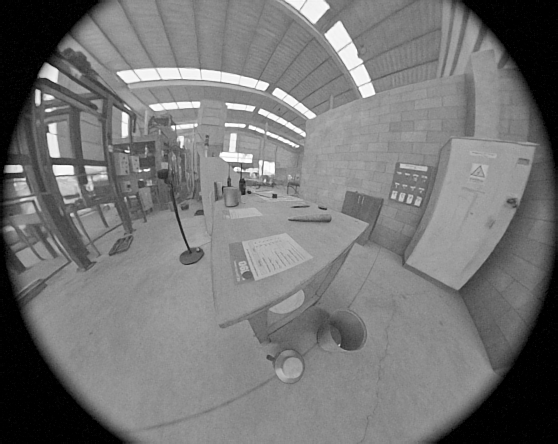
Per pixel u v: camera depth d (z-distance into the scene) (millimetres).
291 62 3068
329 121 1985
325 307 611
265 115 9708
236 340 358
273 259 172
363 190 1698
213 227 250
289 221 343
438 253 490
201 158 972
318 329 453
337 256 186
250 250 188
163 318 308
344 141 1823
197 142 5402
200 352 236
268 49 2212
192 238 1260
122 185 714
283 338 405
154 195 1983
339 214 477
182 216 1814
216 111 5155
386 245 1347
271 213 403
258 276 134
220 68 2919
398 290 597
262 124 11471
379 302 550
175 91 3282
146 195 1478
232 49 1922
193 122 8170
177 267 743
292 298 481
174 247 986
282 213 415
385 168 1257
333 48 1721
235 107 7621
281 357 202
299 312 473
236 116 9440
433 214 567
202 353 235
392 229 1261
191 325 354
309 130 2616
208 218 1264
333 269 486
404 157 944
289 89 5406
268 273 141
